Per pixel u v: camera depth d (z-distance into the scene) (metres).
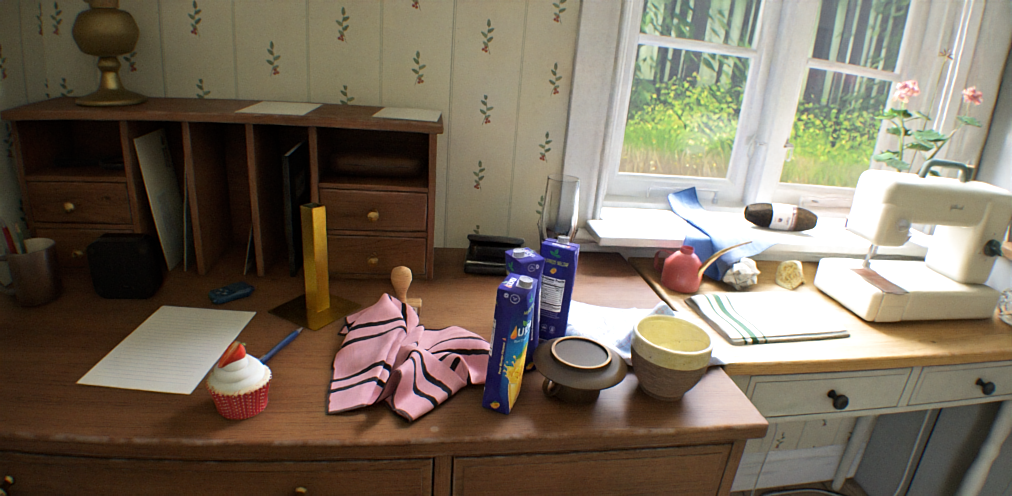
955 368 0.952
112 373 0.620
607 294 0.983
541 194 1.143
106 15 0.761
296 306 0.826
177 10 0.898
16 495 0.540
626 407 0.672
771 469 1.568
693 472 0.689
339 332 0.771
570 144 1.095
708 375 0.758
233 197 1.011
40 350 0.641
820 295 1.101
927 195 0.945
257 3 0.919
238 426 0.569
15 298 0.750
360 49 0.979
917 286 1.003
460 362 0.671
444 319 0.839
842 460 1.568
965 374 0.962
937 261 1.091
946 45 1.258
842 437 1.596
